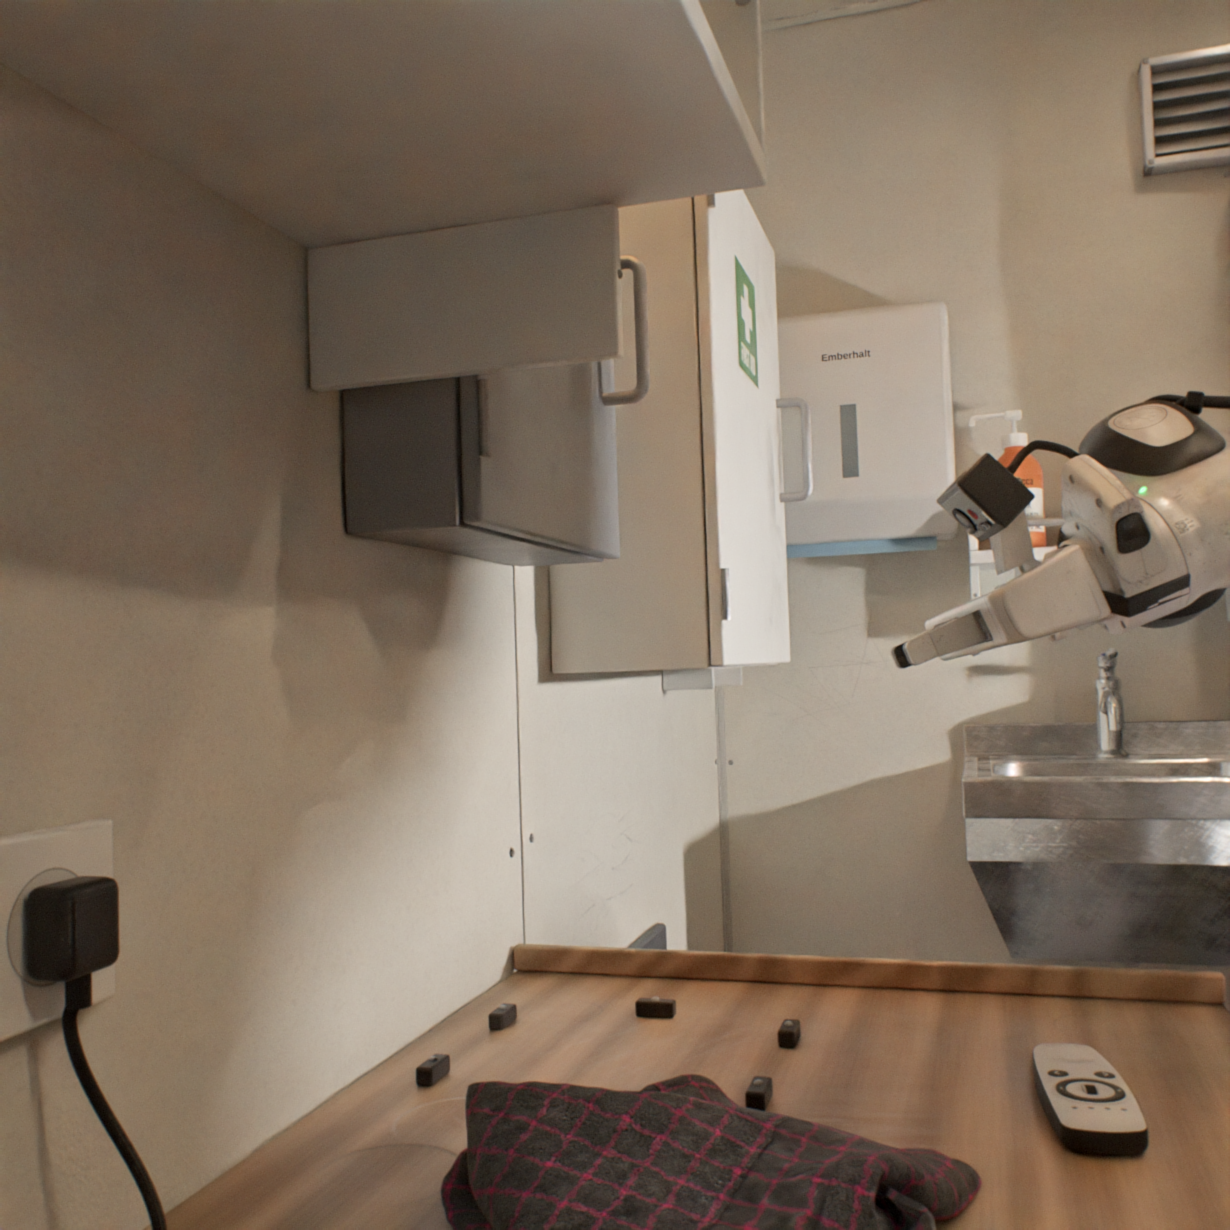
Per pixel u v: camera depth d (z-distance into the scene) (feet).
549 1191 1.768
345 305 2.566
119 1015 1.954
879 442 5.833
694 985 3.322
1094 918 5.034
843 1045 2.768
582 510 3.296
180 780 2.129
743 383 4.355
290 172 2.207
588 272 2.406
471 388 2.631
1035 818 4.837
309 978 2.503
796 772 6.339
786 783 6.352
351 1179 2.122
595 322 2.398
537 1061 2.725
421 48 1.782
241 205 2.354
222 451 2.293
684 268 3.891
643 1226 1.685
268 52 1.779
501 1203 1.779
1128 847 4.736
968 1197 1.936
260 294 2.442
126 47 1.752
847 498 5.870
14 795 1.763
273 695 2.422
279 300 2.509
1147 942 5.085
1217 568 2.686
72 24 1.686
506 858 3.558
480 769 3.403
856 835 6.235
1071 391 6.002
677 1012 3.071
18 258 1.818
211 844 2.206
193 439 2.209
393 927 2.865
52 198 1.892
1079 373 5.994
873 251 6.317
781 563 5.028
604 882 4.445
